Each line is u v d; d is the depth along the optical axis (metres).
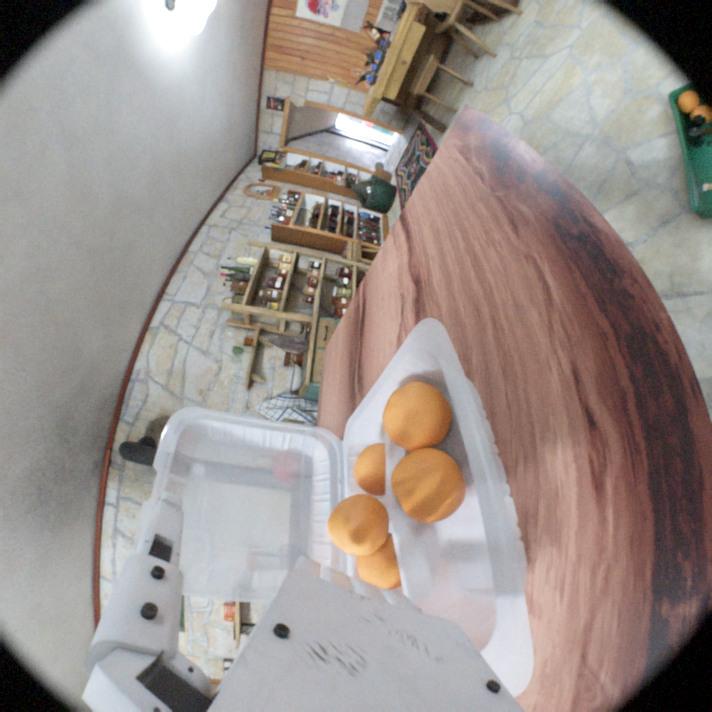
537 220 0.117
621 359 0.068
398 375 0.303
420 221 0.293
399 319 0.325
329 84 2.009
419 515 0.135
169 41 0.552
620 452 0.061
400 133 2.624
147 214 1.247
